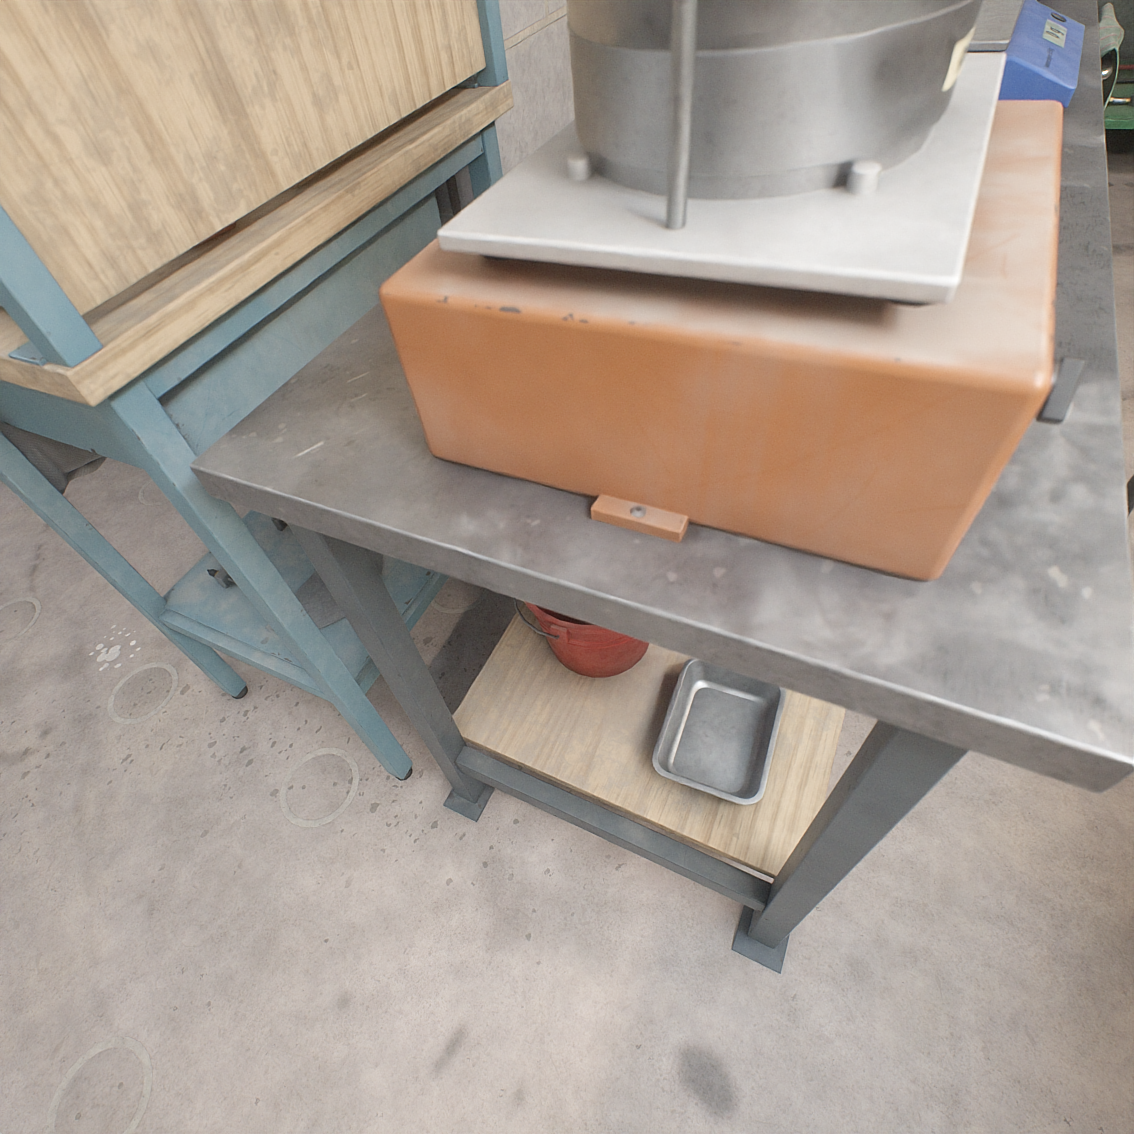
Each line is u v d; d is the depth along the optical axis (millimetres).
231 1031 926
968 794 1009
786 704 929
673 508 386
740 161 295
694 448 344
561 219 323
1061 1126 762
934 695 305
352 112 615
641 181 329
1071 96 701
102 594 1531
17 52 385
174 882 1072
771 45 261
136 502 1742
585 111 335
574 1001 898
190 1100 880
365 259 763
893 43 264
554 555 391
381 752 1027
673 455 355
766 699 924
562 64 1032
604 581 373
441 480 448
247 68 512
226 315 570
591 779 893
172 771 1205
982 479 283
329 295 729
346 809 1117
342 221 627
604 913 964
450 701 1228
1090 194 595
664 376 319
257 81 523
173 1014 948
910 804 441
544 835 1048
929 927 903
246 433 515
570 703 972
